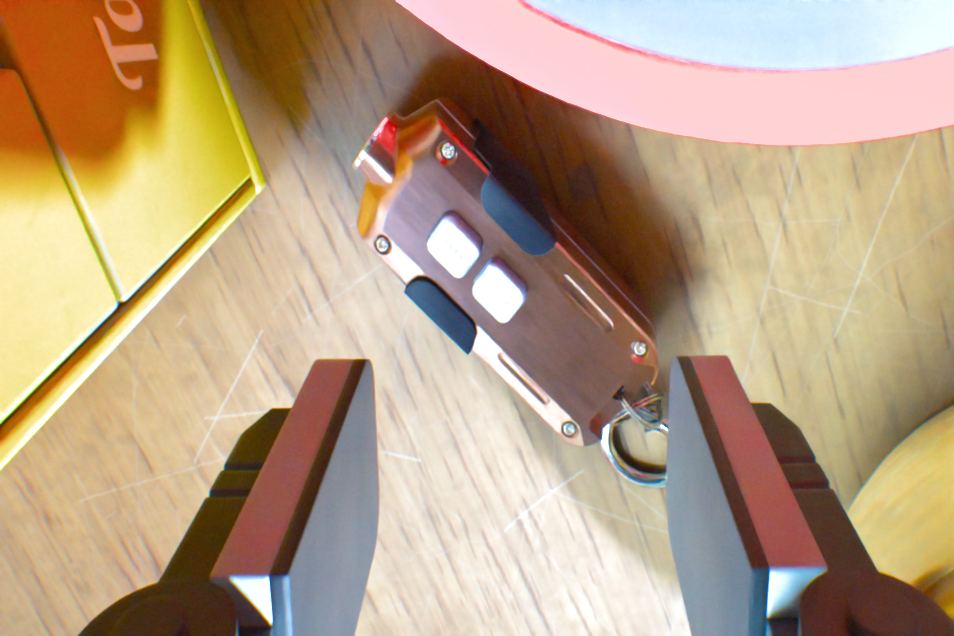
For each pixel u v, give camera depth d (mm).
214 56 144
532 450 166
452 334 140
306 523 71
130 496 182
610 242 150
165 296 164
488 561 176
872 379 152
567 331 138
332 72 146
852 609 58
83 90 111
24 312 95
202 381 170
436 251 134
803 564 66
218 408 172
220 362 168
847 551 74
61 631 198
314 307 161
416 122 133
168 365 170
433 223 135
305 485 76
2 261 93
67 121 107
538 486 169
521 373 142
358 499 93
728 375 94
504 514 172
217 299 163
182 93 133
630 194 147
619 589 175
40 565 192
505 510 171
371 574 181
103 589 192
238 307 163
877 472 144
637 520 168
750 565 66
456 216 133
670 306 153
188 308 165
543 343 140
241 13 144
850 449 158
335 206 154
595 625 178
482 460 168
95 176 110
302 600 69
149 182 121
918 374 151
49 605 195
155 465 178
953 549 105
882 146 139
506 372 143
